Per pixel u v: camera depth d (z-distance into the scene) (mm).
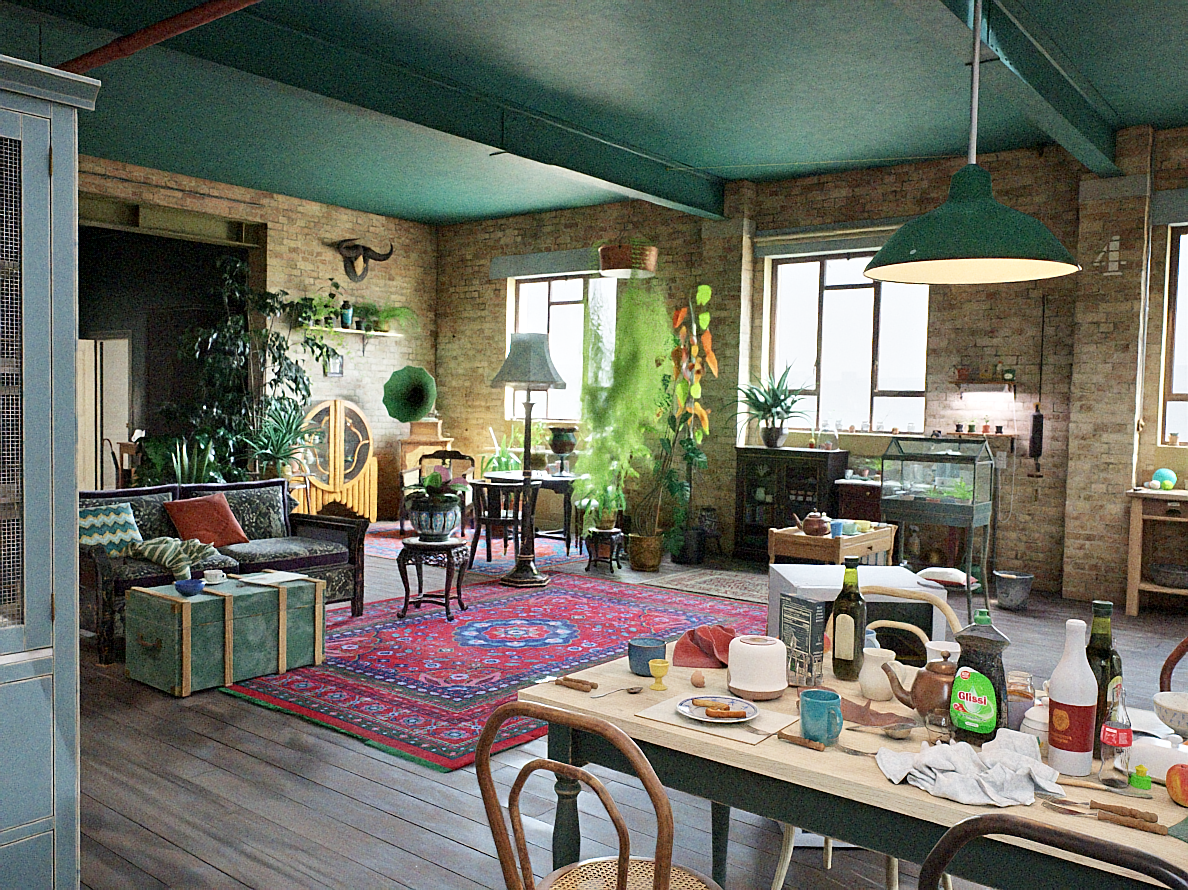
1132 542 7016
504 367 7541
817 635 2462
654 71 6293
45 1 4627
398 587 7472
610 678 2424
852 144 7944
